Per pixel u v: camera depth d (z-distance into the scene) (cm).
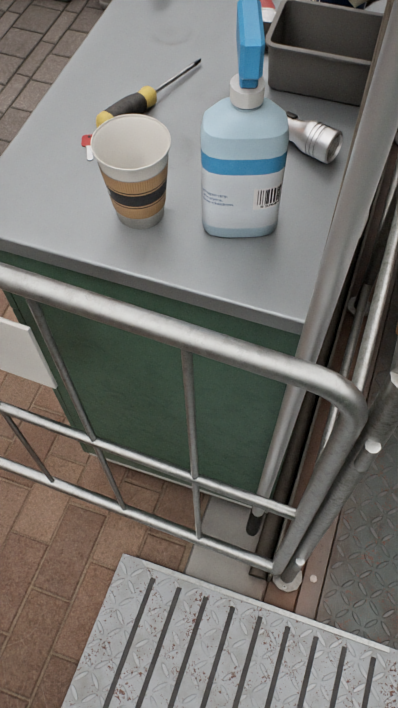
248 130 62.3
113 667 132.6
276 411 94.9
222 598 139.6
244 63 55.1
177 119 86.7
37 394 166.0
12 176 81.1
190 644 134.7
